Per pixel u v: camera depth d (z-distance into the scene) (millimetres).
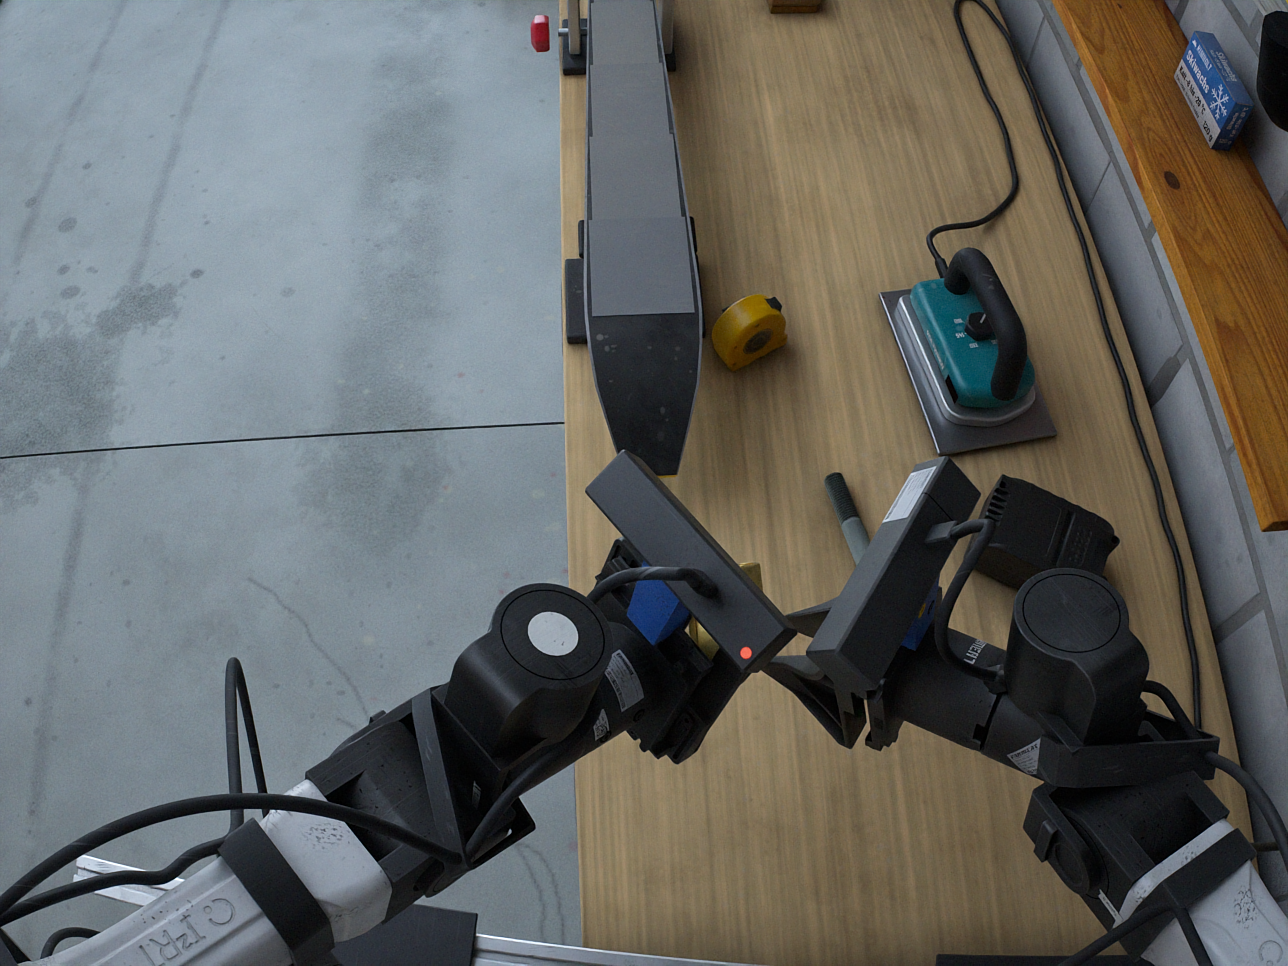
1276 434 680
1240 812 833
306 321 2094
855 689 492
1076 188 1191
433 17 2535
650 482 527
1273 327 724
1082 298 1079
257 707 1736
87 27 2580
